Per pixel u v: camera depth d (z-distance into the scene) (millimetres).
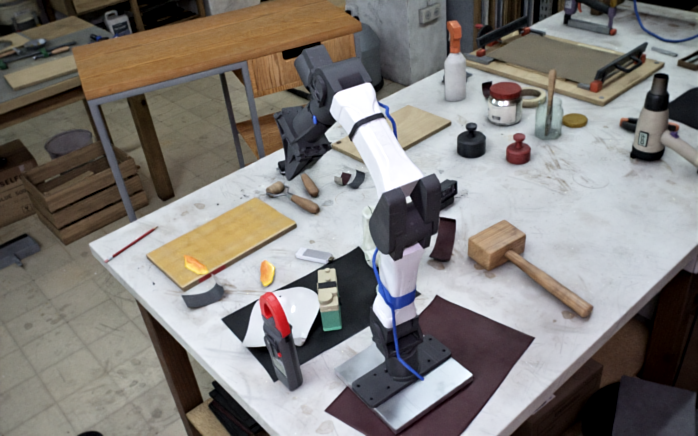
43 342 2711
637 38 2514
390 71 4407
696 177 1739
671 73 2246
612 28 2567
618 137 1942
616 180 1764
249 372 1343
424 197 980
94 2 4904
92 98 2279
